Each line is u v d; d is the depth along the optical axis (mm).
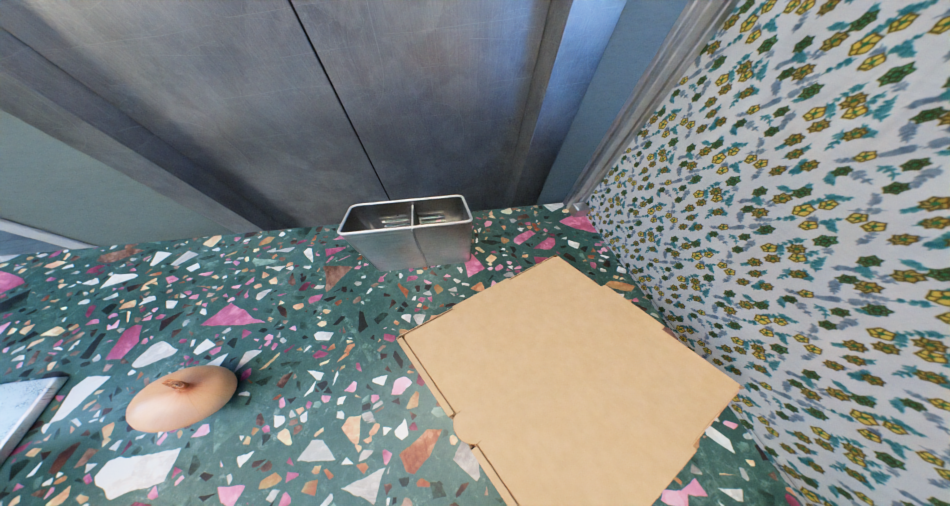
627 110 304
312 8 386
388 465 247
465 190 865
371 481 240
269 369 307
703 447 252
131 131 498
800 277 198
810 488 217
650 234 334
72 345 331
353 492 235
